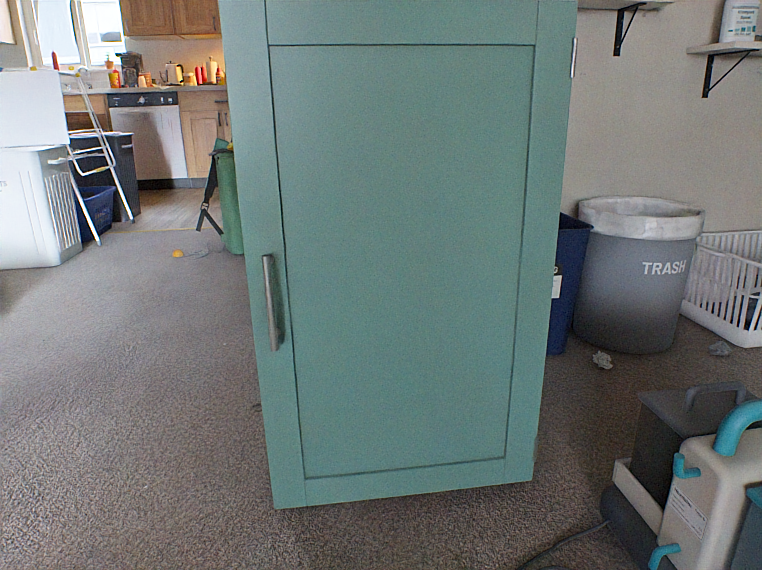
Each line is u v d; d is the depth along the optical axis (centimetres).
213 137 458.8
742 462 60.7
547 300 78.3
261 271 70.7
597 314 147.8
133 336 163.5
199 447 108.8
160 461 104.4
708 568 63.5
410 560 80.4
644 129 160.5
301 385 78.2
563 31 65.5
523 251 75.0
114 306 189.3
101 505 92.4
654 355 144.6
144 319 176.9
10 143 250.9
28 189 227.2
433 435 84.6
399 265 73.9
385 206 70.7
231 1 59.3
